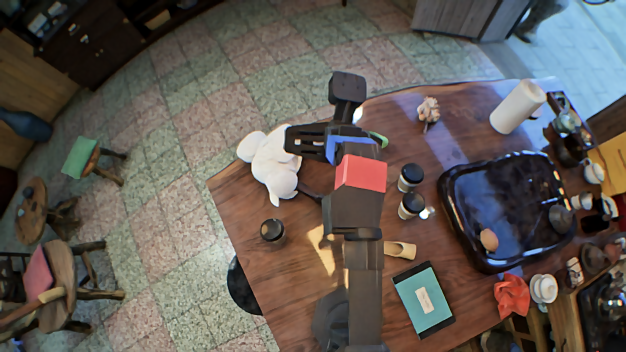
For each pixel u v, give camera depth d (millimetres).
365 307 315
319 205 713
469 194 613
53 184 1501
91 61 921
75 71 907
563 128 472
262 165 611
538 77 892
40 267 1106
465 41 926
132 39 952
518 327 1241
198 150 1378
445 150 625
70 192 1507
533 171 554
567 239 574
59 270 1159
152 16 908
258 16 1036
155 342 1682
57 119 1336
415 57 1053
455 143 613
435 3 658
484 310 721
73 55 757
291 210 724
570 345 798
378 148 239
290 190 654
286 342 807
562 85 433
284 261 758
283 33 1086
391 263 728
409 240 707
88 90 1179
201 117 1318
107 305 1671
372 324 322
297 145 311
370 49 1077
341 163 250
